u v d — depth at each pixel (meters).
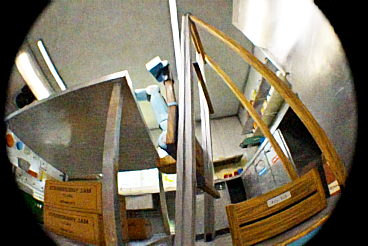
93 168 1.334
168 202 2.772
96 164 1.268
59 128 0.815
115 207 0.365
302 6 0.499
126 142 1.044
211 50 2.373
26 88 1.937
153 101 1.038
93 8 1.473
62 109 0.702
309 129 0.415
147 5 1.651
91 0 1.364
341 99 0.452
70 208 0.431
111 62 2.245
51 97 0.630
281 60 0.916
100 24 1.702
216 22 1.980
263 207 0.384
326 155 0.341
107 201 0.367
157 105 1.005
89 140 0.965
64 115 0.740
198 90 3.039
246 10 1.129
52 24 1.386
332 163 0.310
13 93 1.589
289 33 0.728
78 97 0.670
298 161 1.025
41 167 2.331
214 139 3.504
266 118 2.188
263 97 2.266
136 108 0.807
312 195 0.329
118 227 0.336
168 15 1.823
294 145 1.114
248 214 0.389
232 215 0.404
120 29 1.851
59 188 0.477
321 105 0.619
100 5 1.473
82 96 0.672
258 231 0.345
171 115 0.600
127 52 2.174
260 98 2.267
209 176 0.844
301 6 0.507
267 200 0.391
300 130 1.190
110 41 1.959
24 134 0.778
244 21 1.245
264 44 1.066
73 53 1.916
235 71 2.773
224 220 1.981
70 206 0.437
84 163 1.233
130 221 0.870
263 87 2.088
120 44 2.040
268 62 1.732
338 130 0.495
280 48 0.882
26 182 1.339
